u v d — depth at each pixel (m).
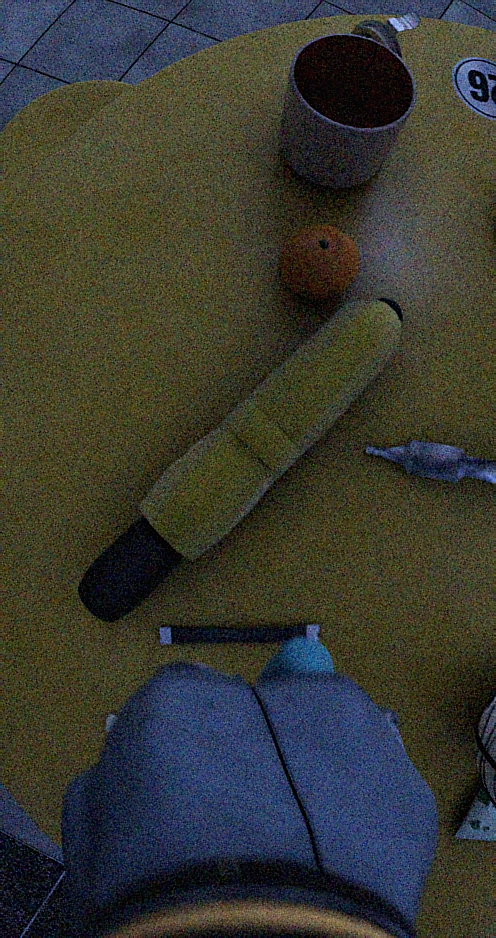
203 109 0.331
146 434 0.336
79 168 0.329
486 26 1.086
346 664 0.346
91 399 0.334
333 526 0.343
